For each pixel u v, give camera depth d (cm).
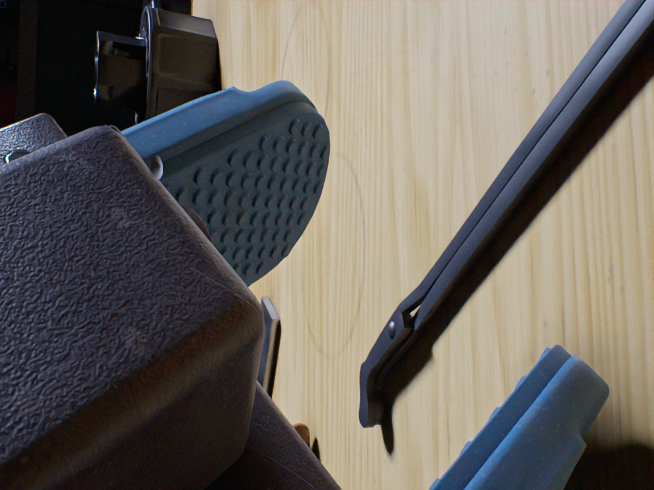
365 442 22.9
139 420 6.1
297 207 16.2
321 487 8.4
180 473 7.1
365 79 23.8
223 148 13.1
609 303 13.2
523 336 15.5
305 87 29.4
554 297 14.6
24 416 5.7
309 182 15.9
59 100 151.6
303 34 29.8
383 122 22.4
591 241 13.7
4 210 7.0
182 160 12.6
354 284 24.1
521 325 15.6
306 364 28.2
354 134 24.5
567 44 14.5
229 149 13.2
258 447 8.5
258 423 8.7
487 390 16.7
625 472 12.7
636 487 12.5
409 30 21.0
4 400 5.7
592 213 13.7
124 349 6.3
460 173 18.1
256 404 8.9
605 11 13.5
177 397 6.4
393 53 21.9
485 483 9.6
